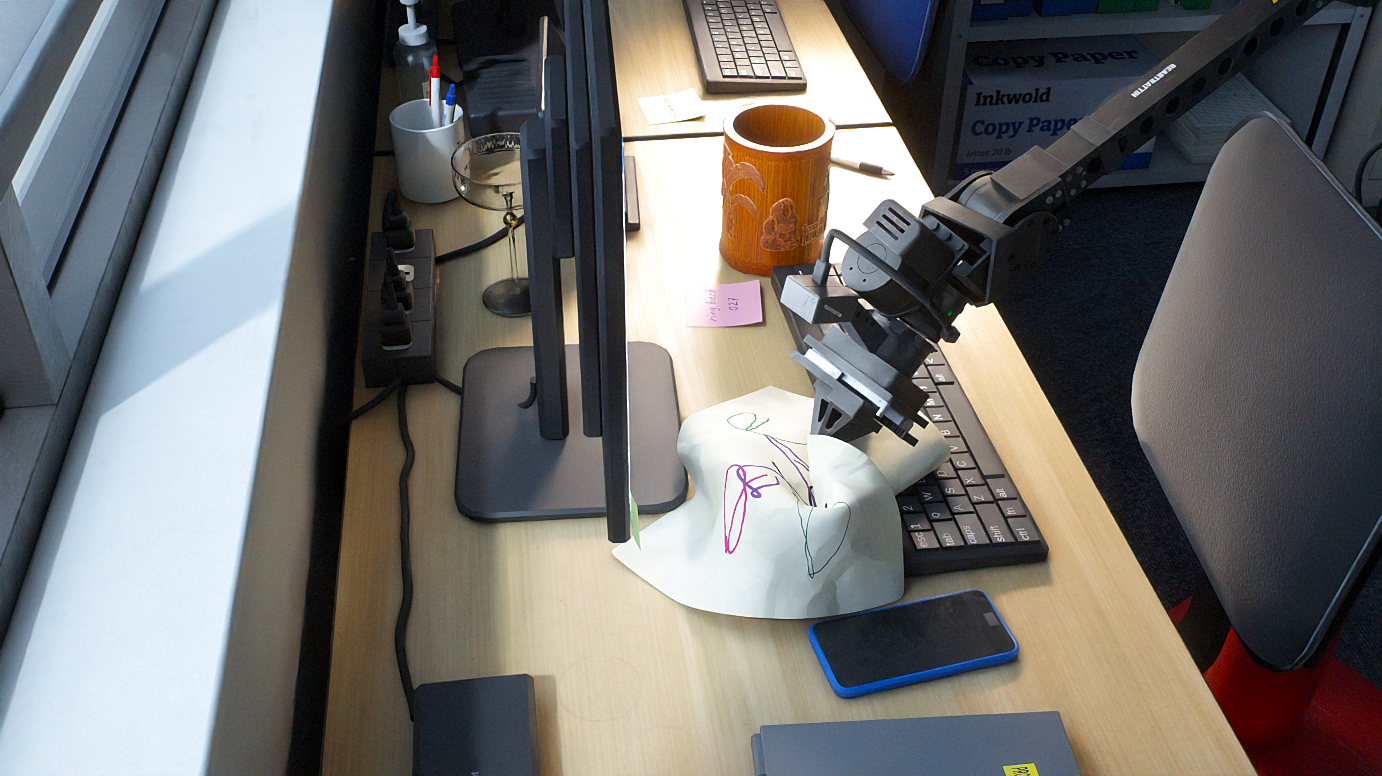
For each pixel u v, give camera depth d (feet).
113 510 2.709
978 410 4.179
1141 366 4.756
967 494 3.793
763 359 4.376
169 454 2.844
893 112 7.735
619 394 2.893
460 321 4.528
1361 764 6.038
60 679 2.371
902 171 5.361
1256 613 3.952
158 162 3.793
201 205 3.647
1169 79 3.625
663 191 5.221
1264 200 3.995
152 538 2.648
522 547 3.693
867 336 3.570
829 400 3.723
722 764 3.141
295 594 3.547
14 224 2.665
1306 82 9.927
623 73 6.042
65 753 2.249
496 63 5.821
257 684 3.002
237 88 4.206
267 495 3.278
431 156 4.994
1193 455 4.294
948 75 9.177
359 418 4.122
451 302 4.616
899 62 7.014
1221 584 4.152
